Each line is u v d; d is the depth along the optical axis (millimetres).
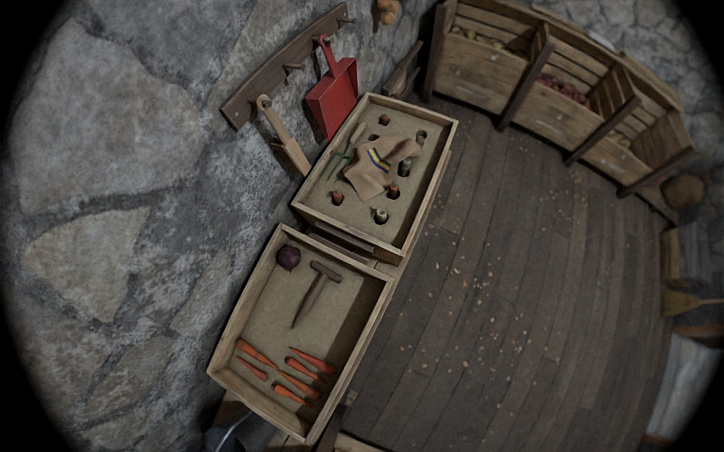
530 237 1284
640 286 1066
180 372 482
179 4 192
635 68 765
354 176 759
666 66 624
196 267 473
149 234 325
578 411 860
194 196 405
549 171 1434
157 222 336
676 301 844
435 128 862
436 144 835
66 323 170
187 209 396
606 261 1172
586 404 865
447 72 1374
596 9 722
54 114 110
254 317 708
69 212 169
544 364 1014
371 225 742
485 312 1162
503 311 1152
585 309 1088
